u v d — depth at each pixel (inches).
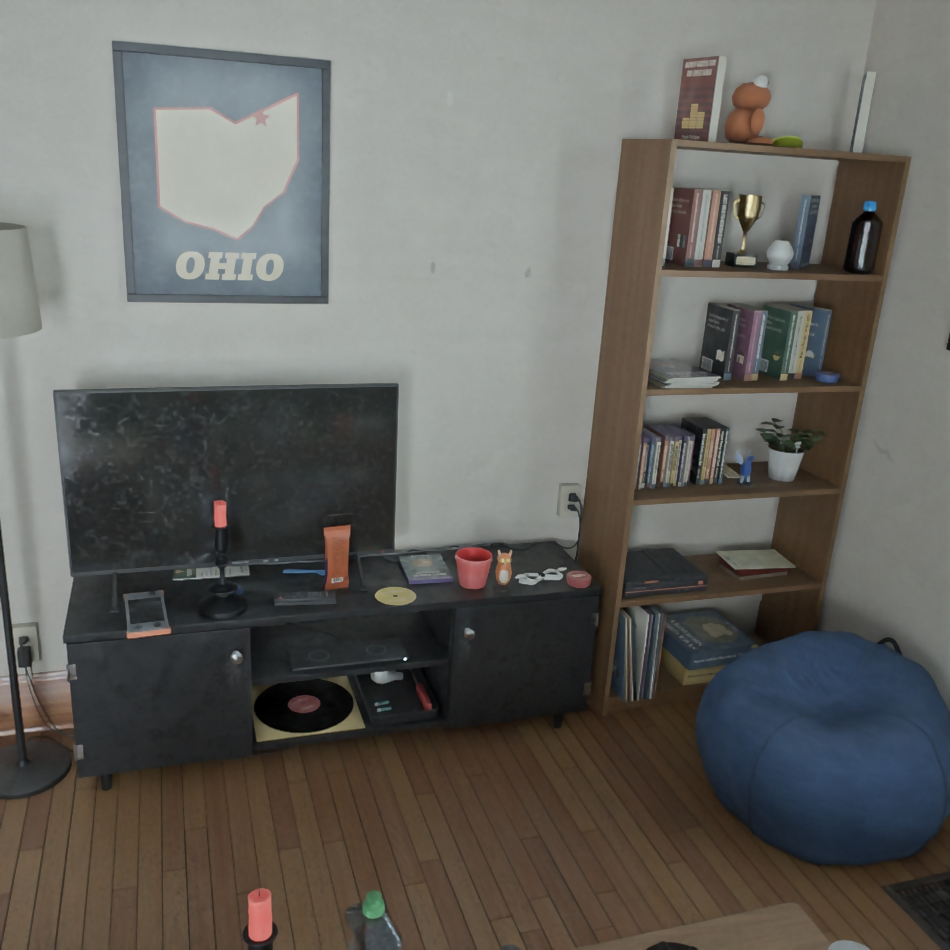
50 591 107.33
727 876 95.12
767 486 120.25
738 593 121.87
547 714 114.22
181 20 92.74
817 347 119.13
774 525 136.55
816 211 114.77
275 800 102.07
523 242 110.94
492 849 96.83
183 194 97.37
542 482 122.37
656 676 120.25
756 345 114.31
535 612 108.78
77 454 95.57
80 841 94.39
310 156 99.93
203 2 92.81
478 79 103.26
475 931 86.41
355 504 106.58
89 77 91.93
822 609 129.30
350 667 105.57
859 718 99.35
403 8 98.57
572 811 103.27
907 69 110.39
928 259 108.66
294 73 96.79
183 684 98.18
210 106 95.43
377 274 106.90
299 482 103.71
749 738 97.75
